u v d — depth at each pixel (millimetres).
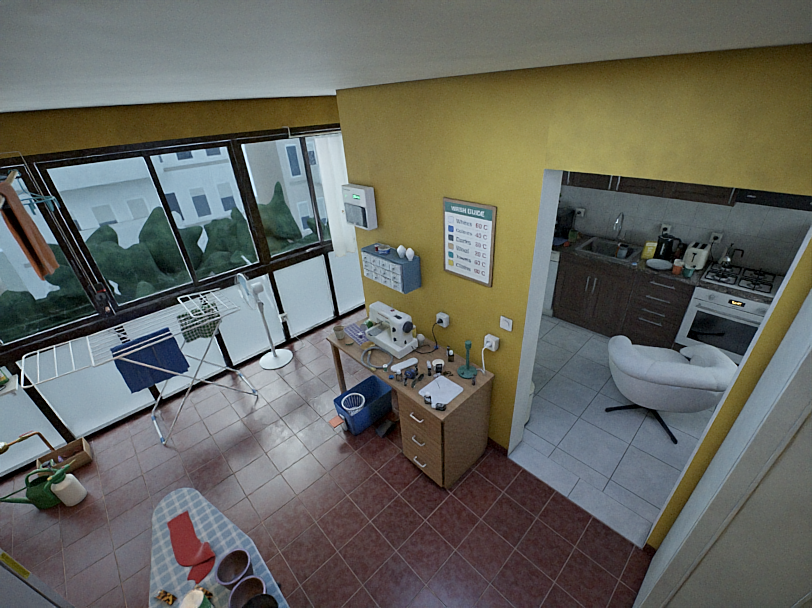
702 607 1351
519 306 2026
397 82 2026
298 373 3606
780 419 939
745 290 2812
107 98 1689
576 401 3093
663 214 3482
